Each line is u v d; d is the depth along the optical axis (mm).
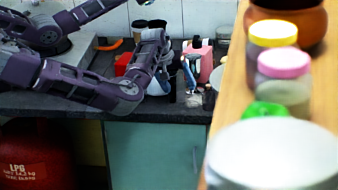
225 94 1247
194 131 2534
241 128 869
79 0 2971
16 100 2620
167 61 2312
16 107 2578
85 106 2563
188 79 2408
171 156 2608
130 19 2986
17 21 2364
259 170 795
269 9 1431
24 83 1903
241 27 1474
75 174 3074
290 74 1096
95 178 3470
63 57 2689
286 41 1189
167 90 2453
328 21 1349
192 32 2980
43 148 2898
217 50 2892
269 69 1100
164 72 2292
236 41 1421
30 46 2674
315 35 1321
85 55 2727
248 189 780
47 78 1910
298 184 772
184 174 2645
